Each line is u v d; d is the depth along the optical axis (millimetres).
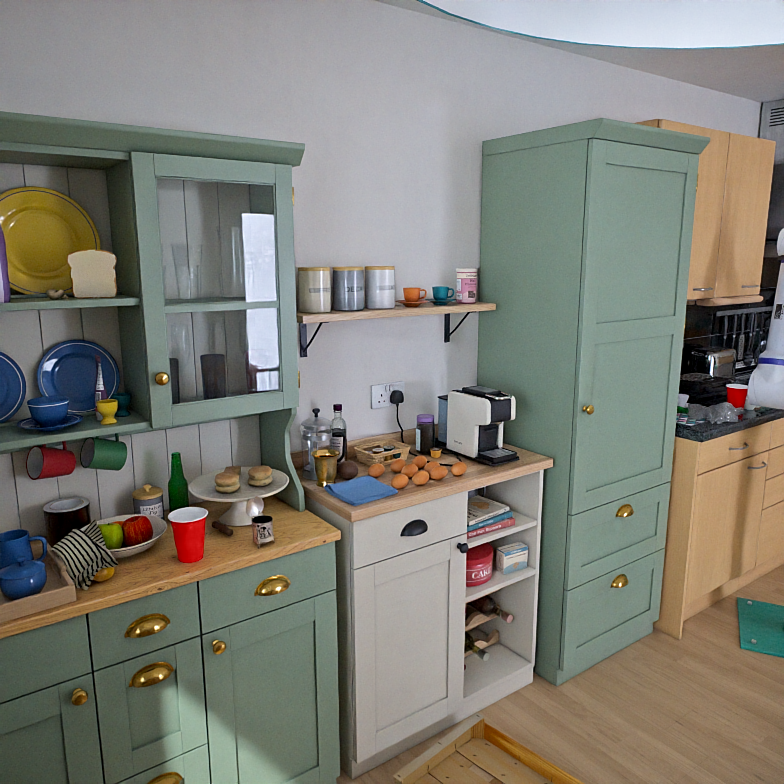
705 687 2497
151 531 1702
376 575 1947
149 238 1583
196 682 1645
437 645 2159
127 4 1716
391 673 2058
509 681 2442
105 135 1486
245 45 1911
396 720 2104
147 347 1622
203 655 1646
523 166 2324
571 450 2309
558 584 2429
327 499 1944
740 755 2159
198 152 1625
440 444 2424
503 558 2369
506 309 2473
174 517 1651
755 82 3165
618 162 2174
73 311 1732
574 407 2273
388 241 2312
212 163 1642
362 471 2186
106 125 1475
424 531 1996
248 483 1857
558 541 2403
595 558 2481
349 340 2284
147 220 1574
